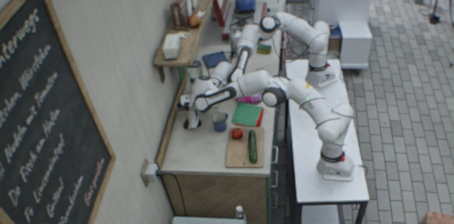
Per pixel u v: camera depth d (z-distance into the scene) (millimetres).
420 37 4305
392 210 3018
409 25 4447
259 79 1929
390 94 3746
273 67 2631
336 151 2056
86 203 1383
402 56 4091
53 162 1152
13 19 872
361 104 3669
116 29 1516
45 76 1062
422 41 4259
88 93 1351
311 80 2609
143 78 1874
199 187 2291
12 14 854
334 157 2093
